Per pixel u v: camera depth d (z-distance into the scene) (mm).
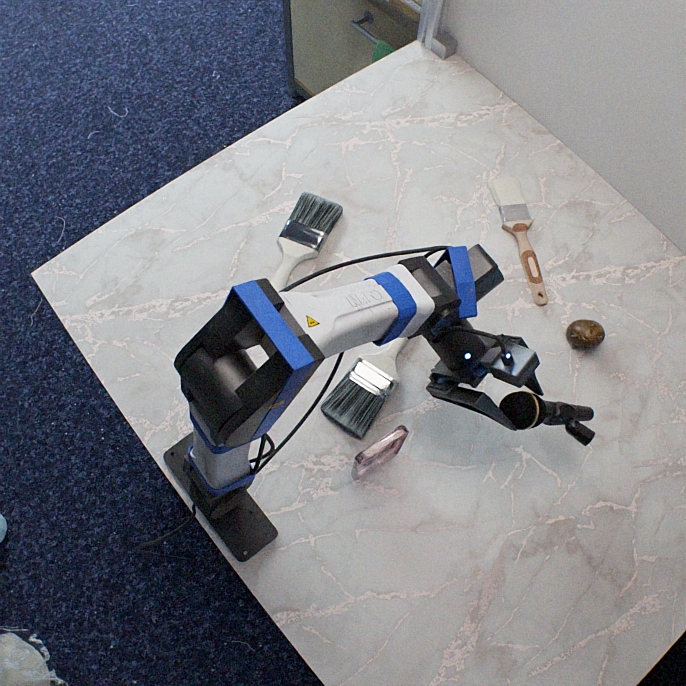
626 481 890
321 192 1068
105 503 1634
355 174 1084
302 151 1101
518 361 686
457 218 1055
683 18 773
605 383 948
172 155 2073
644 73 883
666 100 881
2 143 2091
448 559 845
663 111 898
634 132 972
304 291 995
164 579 1564
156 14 2350
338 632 806
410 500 875
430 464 895
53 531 1599
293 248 1003
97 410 1731
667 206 1010
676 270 1029
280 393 496
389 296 595
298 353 483
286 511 866
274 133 1116
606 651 798
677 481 890
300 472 887
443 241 1036
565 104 1059
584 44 940
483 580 835
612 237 1050
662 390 945
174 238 1028
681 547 853
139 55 2258
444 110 1147
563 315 990
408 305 603
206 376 519
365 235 1037
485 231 1046
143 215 1044
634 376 953
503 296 1000
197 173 1079
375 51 1485
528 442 910
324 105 1144
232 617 1534
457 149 1112
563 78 1024
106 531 1605
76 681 1457
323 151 1102
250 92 2188
